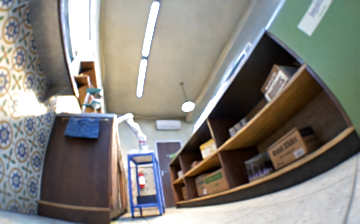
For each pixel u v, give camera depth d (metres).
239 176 1.120
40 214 0.481
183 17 2.293
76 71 1.417
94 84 1.840
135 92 3.704
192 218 0.700
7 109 0.376
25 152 0.530
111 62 2.792
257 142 1.312
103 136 1.019
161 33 2.507
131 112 4.363
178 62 3.180
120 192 1.749
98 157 0.908
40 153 0.713
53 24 0.505
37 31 0.480
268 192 0.706
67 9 0.805
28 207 0.414
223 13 2.286
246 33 2.481
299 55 0.513
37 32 0.485
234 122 1.525
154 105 4.301
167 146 4.301
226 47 2.918
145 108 4.336
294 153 0.649
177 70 3.373
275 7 2.103
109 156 0.946
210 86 3.703
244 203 0.735
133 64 2.980
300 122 0.924
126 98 3.816
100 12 1.779
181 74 3.500
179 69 3.358
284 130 1.081
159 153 4.079
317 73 0.432
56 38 0.585
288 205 0.289
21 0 0.235
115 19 2.047
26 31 0.402
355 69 0.240
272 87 0.852
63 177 0.719
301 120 0.916
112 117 1.145
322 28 0.348
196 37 2.704
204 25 2.488
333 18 0.270
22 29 0.359
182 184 2.522
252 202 0.655
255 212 0.395
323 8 0.297
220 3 2.100
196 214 0.858
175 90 3.938
